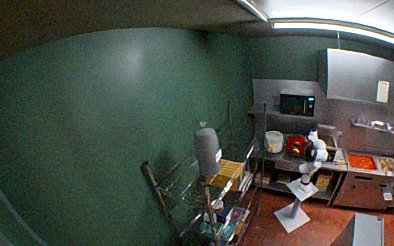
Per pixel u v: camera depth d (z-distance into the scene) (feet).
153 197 3.354
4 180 0.902
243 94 7.280
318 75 6.070
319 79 5.811
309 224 6.087
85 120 2.007
